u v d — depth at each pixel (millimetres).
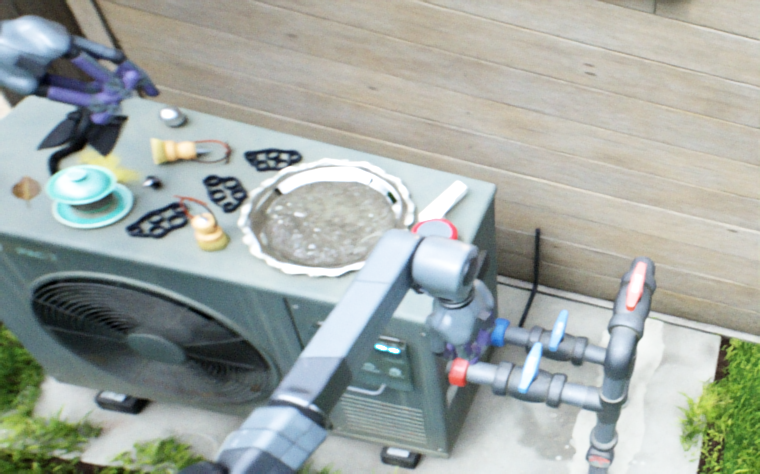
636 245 2423
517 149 2205
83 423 2160
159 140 1812
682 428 2400
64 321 1985
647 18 1827
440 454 2176
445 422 2047
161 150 1799
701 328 2662
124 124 1879
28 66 1258
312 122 2263
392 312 1239
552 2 1839
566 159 2201
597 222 2377
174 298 1767
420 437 2116
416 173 1927
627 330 1789
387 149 2291
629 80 1963
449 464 2257
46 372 2239
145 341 1900
